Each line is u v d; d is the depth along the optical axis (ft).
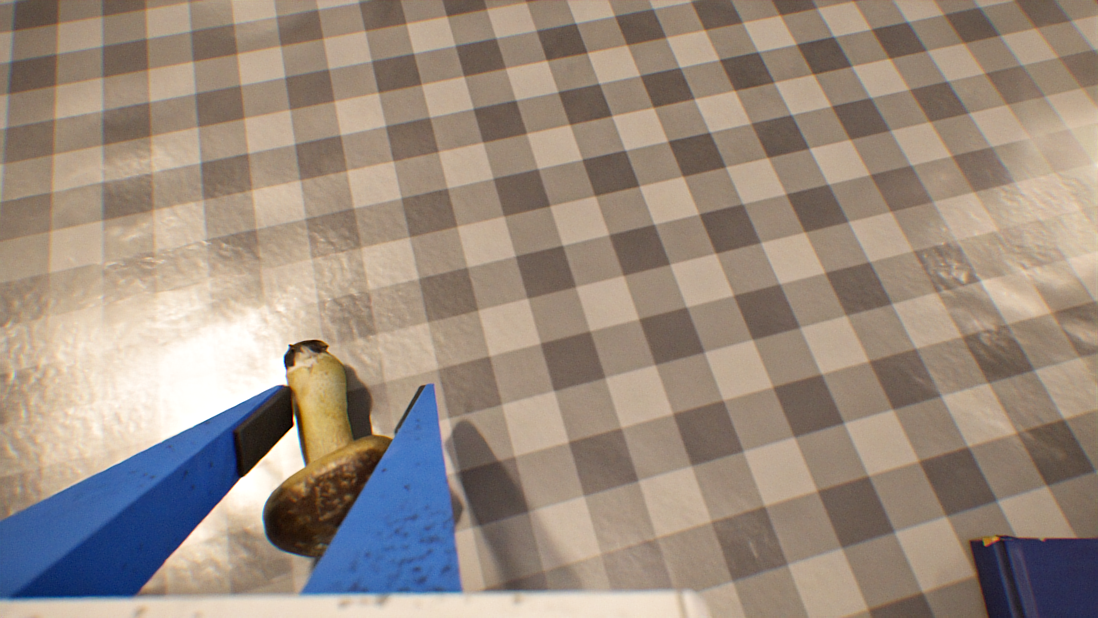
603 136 0.825
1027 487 0.657
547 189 0.791
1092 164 0.823
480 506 0.639
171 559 0.614
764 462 0.662
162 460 0.461
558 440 0.667
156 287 0.728
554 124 0.832
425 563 0.338
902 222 0.782
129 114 0.824
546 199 0.785
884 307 0.736
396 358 0.699
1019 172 0.815
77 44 0.869
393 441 0.493
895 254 0.764
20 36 0.873
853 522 0.640
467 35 0.891
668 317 0.725
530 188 0.791
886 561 0.626
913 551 0.630
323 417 0.615
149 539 0.419
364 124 0.825
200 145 0.807
